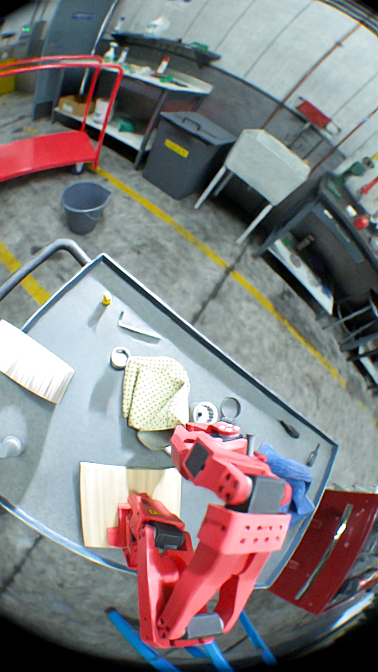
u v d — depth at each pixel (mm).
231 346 1491
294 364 1697
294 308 1950
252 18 497
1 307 925
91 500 223
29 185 1229
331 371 1906
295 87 974
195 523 276
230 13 494
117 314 367
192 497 297
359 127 975
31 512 177
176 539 143
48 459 232
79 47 855
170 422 263
